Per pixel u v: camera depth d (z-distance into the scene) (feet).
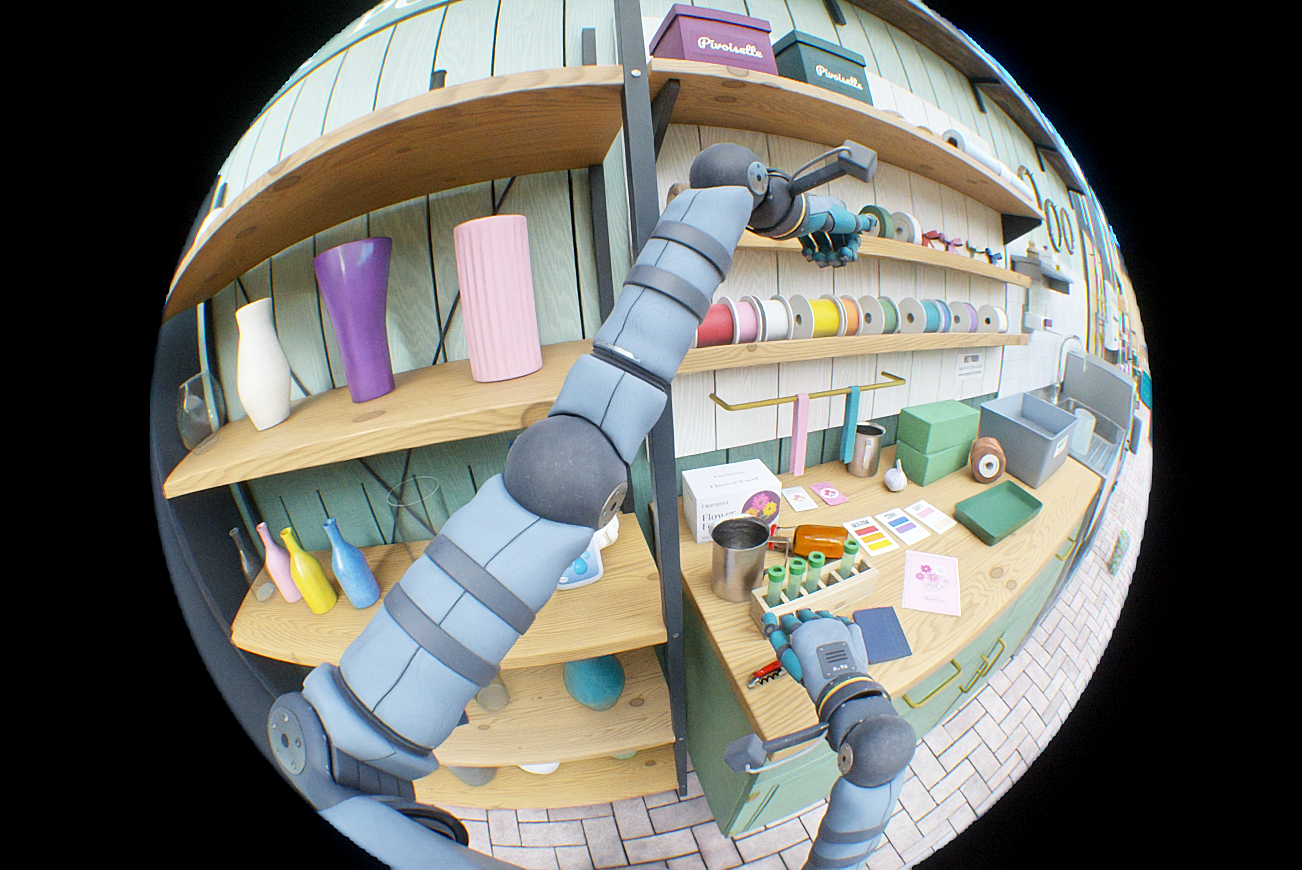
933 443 2.559
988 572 1.680
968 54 1.363
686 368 2.139
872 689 0.803
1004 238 2.866
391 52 1.269
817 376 2.828
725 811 2.000
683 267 0.818
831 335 2.376
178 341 1.075
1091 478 2.068
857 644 1.076
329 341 1.960
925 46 1.863
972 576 1.699
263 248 1.308
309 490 2.206
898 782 0.545
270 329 1.315
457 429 1.241
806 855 1.896
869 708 0.767
